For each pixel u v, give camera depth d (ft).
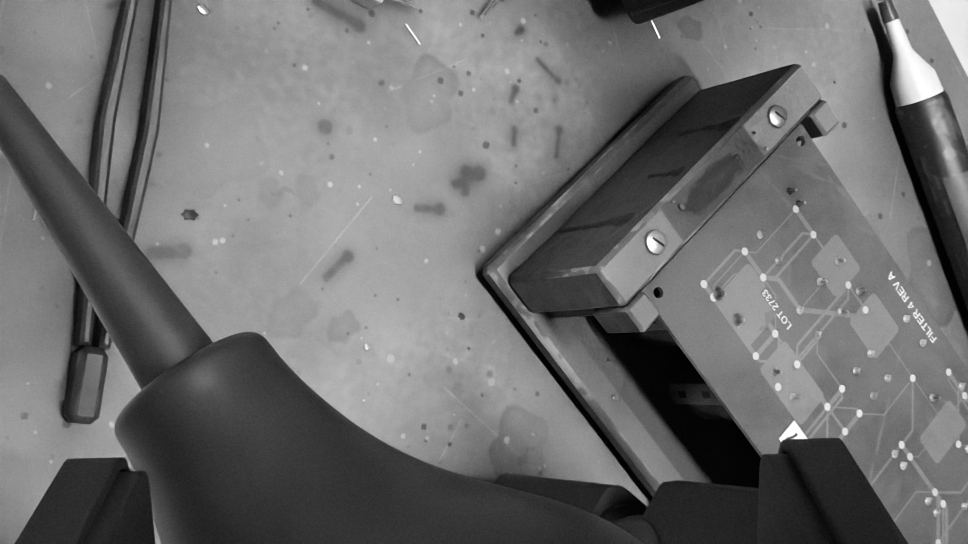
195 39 1.318
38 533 0.386
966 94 1.803
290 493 0.444
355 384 1.357
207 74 1.320
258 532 0.438
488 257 1.442
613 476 1.485
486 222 1.446
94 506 0.401
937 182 1.700
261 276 1.323
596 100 1.528
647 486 1.477
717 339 1.341
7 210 1.219
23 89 1.237
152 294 0.489
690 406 1.453
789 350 1.382
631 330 1.296
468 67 1.455
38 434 1.211
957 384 1.486
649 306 1.290
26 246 1.224
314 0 1.380
